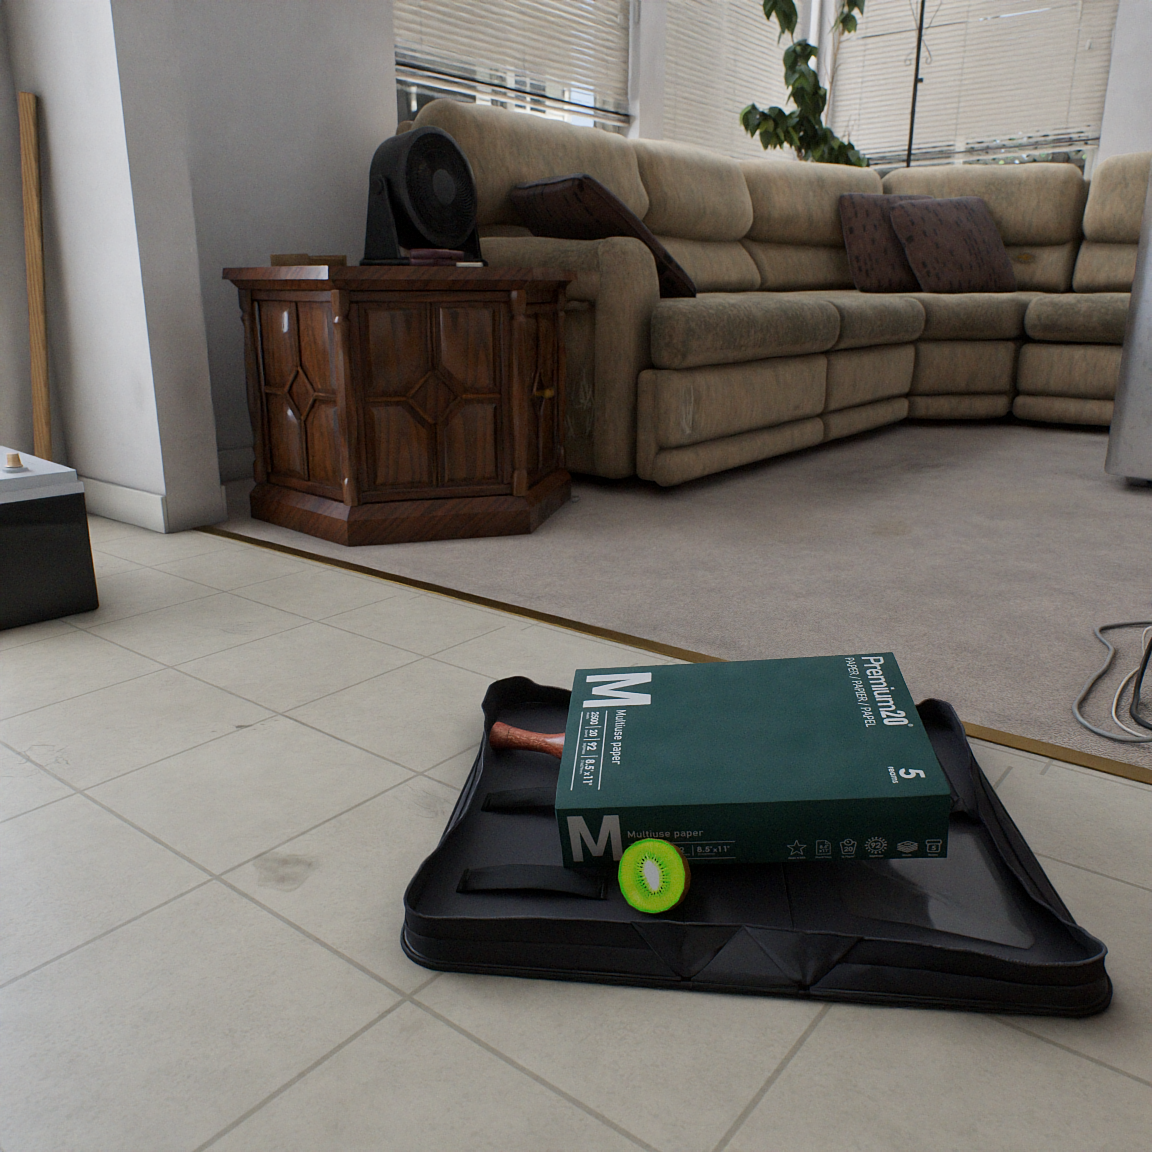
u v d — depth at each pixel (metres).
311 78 2.447
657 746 0.834
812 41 4.396
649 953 0.694
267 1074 0.609
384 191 2.003
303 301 1.821
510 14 2.992
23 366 2.035
